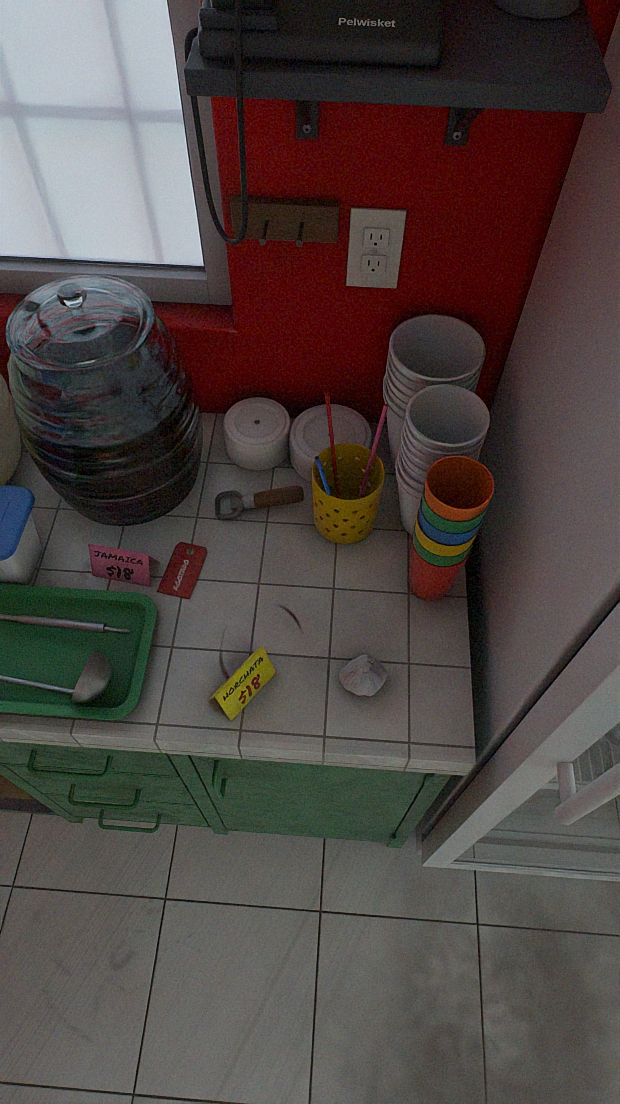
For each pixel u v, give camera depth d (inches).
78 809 58.24
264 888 61.26
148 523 42.79
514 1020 56.29
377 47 20.98
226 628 39.07
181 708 36.61
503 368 42.67
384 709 36.65
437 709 36.67
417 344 40.13
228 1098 53.53
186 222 39.35
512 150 31.73
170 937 59.23
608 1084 54.14
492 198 33.69
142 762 43.63
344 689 37.22
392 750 35.50
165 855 62.63
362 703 36.82
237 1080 54.12
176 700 36.84
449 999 57.01
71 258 41.89
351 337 41.49
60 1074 54.24
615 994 57.28
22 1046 55.17
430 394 36.22
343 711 36.58
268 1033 55.72
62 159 36.78
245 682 36.02
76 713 35.54
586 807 27.59
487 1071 54.53
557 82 21.07
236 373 44.62
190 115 33.53
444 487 35.07
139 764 44.08
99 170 37.14
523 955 58.70
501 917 60.19
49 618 37.96
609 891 61.32
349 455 40.91
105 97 34.01
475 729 41.13
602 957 58.67
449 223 34.93
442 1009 56.65
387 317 40.07
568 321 28.73
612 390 23.57
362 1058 54.90
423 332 39.63
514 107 21.61
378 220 34.85
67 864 62.19
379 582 40.70
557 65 21.64
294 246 36.65
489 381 43.65
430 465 35.47
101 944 58.92
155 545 41.95
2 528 36.71
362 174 33.15
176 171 36.89
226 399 46.69
